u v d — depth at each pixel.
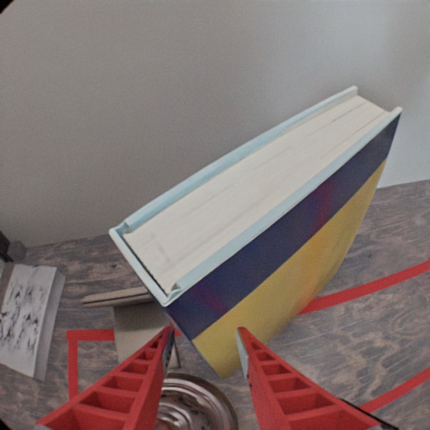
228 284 0.102
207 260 0.088
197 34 0.217
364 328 0.280
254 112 0.296
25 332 0.268
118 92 0.248
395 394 0.212
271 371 0.095
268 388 0.075
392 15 0.196
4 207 0.322
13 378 0.239
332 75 0.266
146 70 0.237
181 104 0.275
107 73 0.229
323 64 0.255
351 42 0.232
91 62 0.214
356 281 0.324
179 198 0.111
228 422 0.170
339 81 0.273
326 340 0.279
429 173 0.427
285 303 0.203
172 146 0.314
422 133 0.346
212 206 0.107
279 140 0.135
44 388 0.239
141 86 0.249
